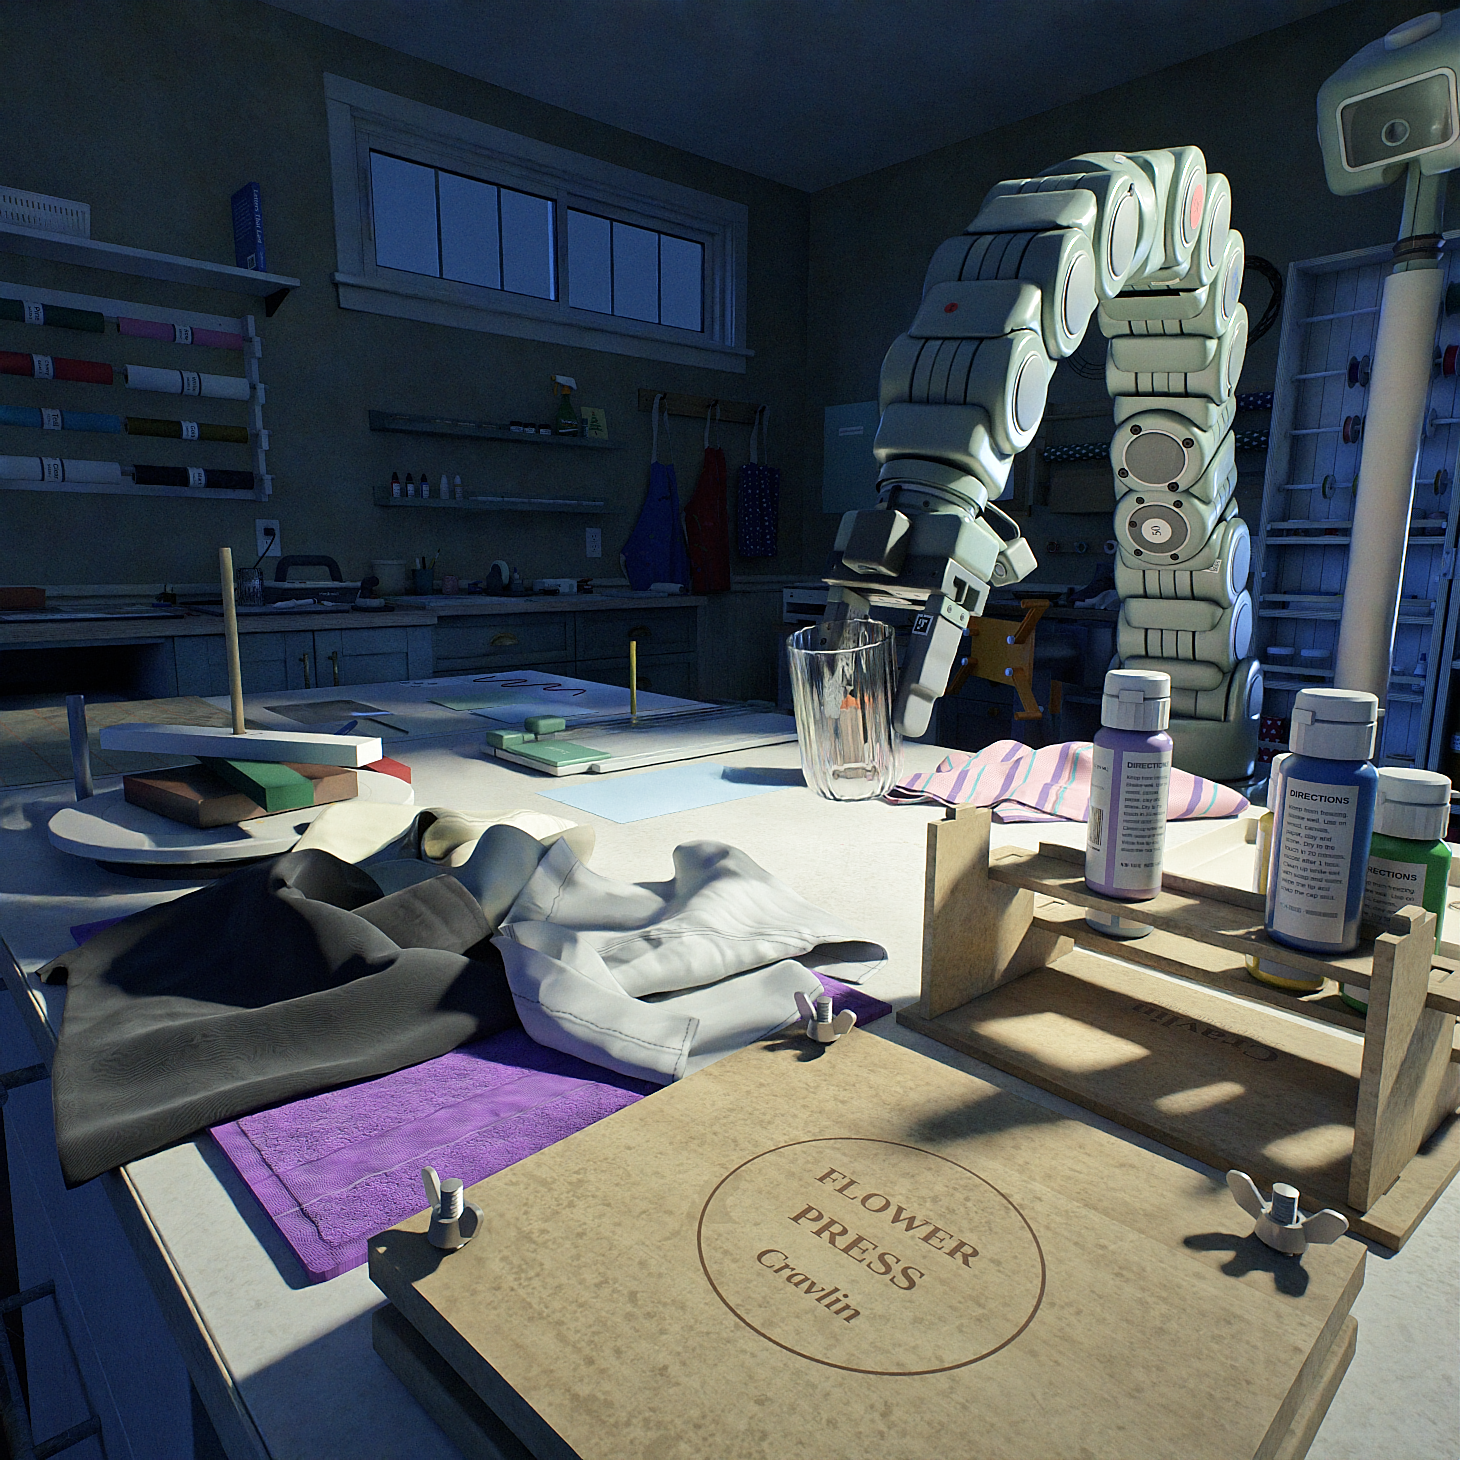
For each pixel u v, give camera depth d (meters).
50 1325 0.821
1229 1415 0.238
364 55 3.207
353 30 3.154
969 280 0.657
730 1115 0.354
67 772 1.019
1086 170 0.711
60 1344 0.783
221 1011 0.497
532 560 3.822
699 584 4.295
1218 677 1.150
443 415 3.519
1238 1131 0.406
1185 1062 0.458
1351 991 0.440
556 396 3.799
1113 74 3.388
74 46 2.736
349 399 3.304
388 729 1.267
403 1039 0.459
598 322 3.826
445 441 3.536
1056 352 0.658
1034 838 0.824
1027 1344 0.256
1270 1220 0.291
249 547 3.164
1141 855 0.460
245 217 2.920
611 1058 0.442
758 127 3.809
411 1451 0.269
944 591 0.600
